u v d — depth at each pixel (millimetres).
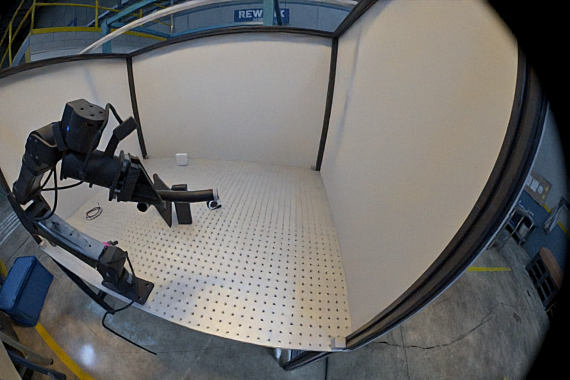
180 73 874
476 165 104
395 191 301
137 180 295
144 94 978
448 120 141
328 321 401
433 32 98
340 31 508
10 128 275
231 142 1126
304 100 877
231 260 563
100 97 733
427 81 162
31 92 311
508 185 52
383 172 353
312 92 838
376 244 358
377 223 367
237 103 960
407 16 132
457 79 99
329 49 660
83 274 469
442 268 140
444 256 136
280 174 1041
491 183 73
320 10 2258
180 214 658
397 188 294
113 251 383
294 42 678
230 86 900
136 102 1015
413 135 233
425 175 209
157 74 883
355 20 355
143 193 314
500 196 62
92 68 587
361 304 365
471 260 105
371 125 406
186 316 412
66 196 680
